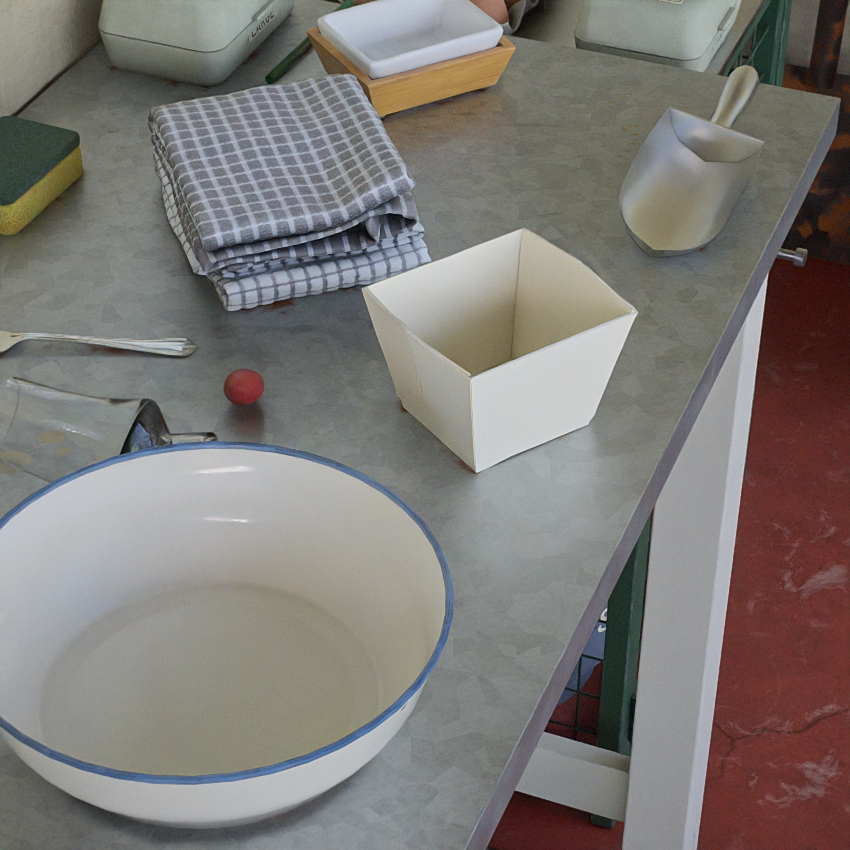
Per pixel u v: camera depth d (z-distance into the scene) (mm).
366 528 1106
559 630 1119
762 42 2016
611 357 1225
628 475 1222
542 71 1606
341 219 1336
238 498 1132
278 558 1132
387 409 1271
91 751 1041
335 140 1387
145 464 1119
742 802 2200
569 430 1252
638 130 1537
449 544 1174
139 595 1127
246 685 1078
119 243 1413
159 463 1121
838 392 2764
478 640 1113
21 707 1048
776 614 2427
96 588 1116
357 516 1109
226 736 1050
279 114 1415
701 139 1488
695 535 1750
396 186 1338
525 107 1562
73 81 1589
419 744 1054
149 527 1129
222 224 1322
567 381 1214
